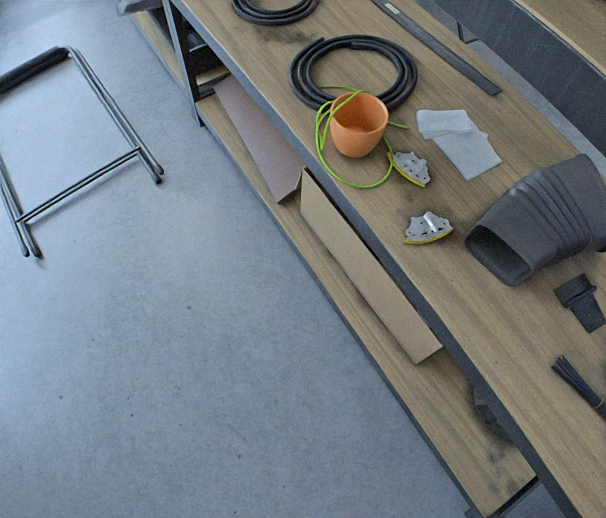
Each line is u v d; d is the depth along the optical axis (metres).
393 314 1.232
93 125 1.871
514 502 1.130
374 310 1.356
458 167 0.922
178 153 1.798
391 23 1.127
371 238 0.882
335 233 1.308
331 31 1.107
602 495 0.644
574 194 0.779
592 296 0.796
